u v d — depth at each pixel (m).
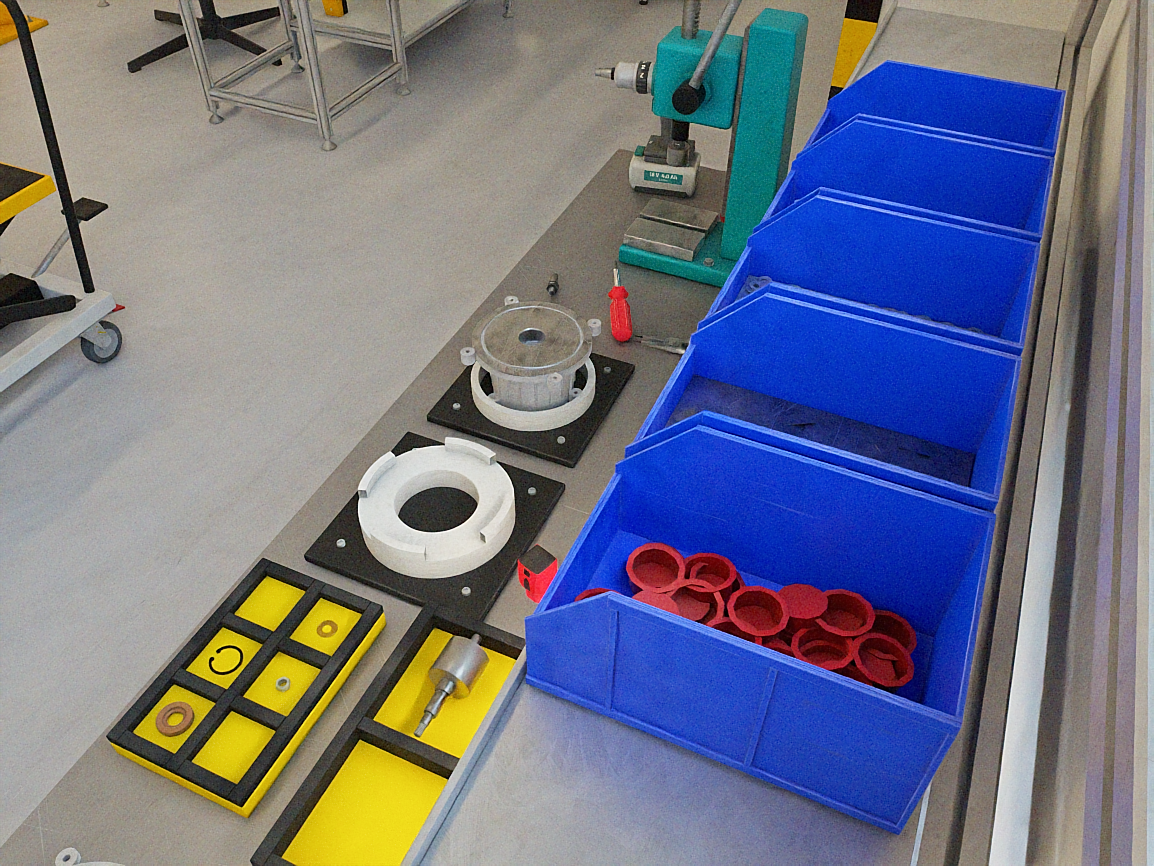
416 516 1.136
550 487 1.172
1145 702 0.261
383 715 0.936
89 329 2.635
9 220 2.355
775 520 0.616
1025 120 0.991
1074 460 0.773
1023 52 1.347
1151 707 0.259
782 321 0.706
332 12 4.097
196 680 0.946
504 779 0.555
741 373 0.754
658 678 0.533
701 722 0.544
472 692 0.955
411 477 1.139
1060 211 1.037
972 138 0.886
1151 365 0.367
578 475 1.204
